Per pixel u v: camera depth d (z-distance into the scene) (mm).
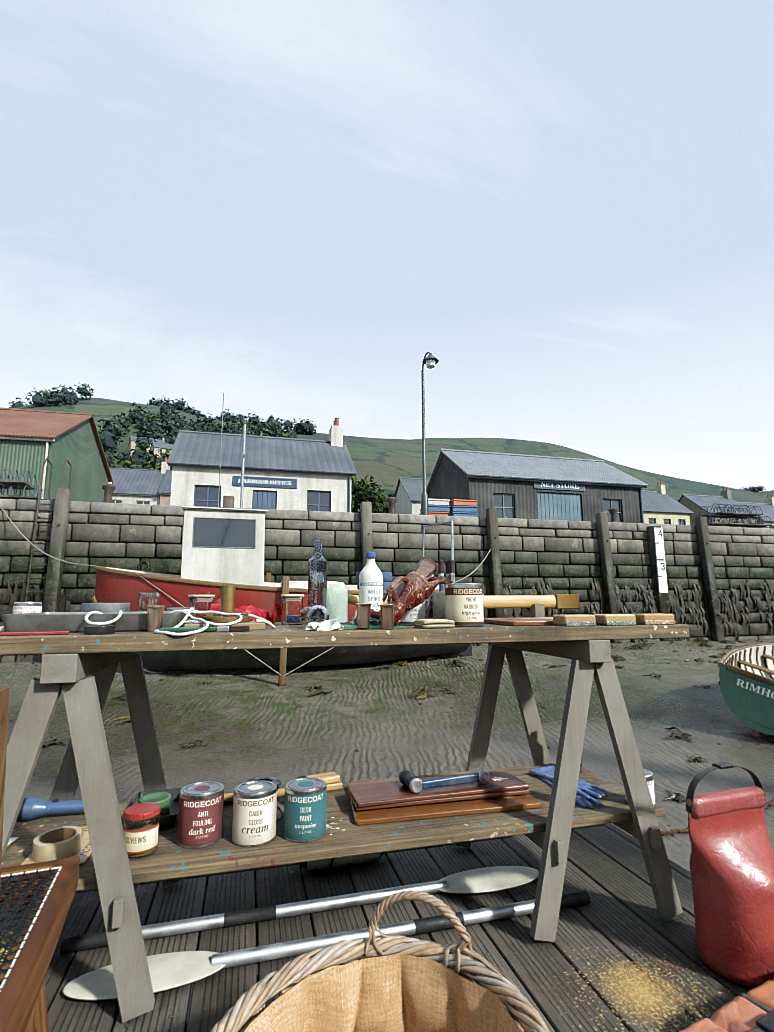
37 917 722
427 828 1408
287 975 856
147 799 1469
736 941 1204
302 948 1306
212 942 1362
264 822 1324
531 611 2000
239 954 1273
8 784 1110
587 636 1478
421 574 1519
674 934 1388
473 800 1567
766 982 1105
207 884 1647
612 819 1492
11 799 1107
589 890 1600
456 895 1575
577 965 1271
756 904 1203
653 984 1207
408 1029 890
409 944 925
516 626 1499
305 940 1320
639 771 1484
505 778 1672
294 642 1276
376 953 923
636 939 1369
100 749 1162
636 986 1200
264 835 1320
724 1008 1032
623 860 1783
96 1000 1165
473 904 1529
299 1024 834
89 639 1166
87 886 1157
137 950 1123
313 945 1314
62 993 1187
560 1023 1098
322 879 1668
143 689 1682
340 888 1615
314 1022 857
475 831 1390
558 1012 1128
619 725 1490
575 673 1480
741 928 1202
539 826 1435
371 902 1525
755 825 1326
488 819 1465
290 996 839
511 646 1906
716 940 1230
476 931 1403
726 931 1218
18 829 1413
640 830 1460
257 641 1254
